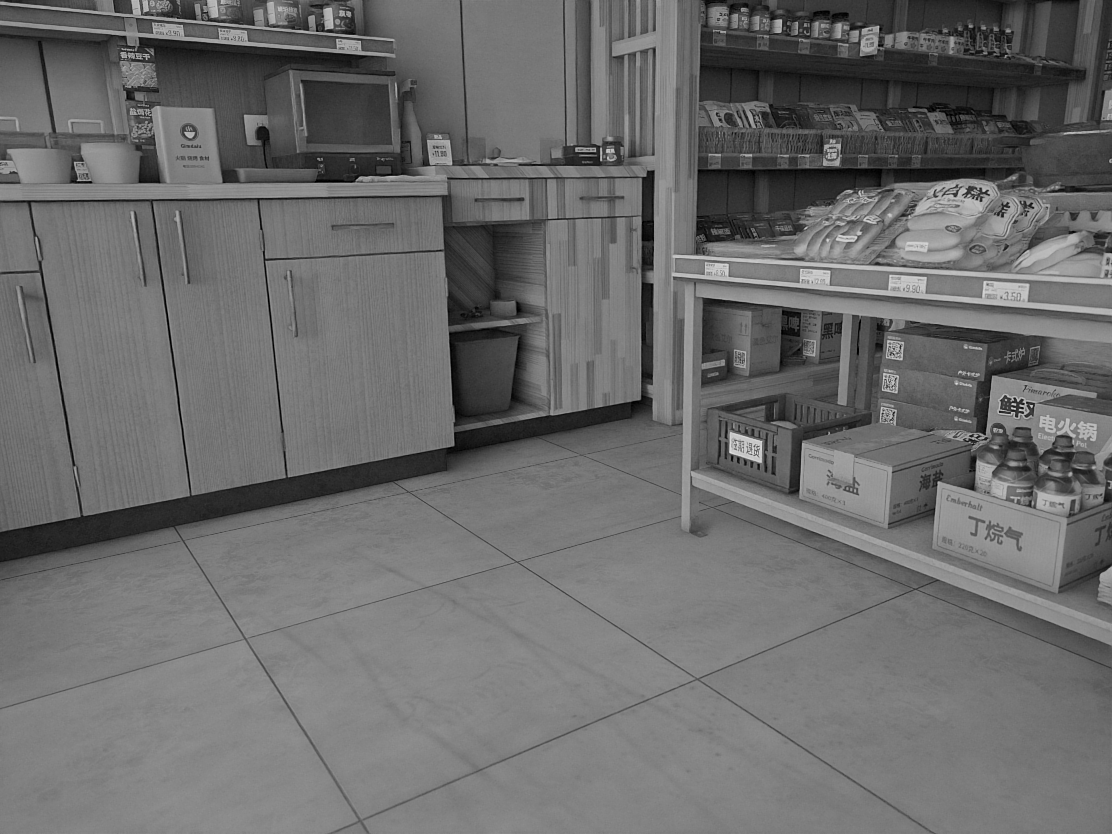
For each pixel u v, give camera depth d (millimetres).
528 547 2041
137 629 1692
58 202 1903
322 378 2303
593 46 3141
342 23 2416
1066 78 4179
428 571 1921
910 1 4061
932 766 1241
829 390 3497
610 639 1609
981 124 3935
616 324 3014
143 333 2045
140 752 1313
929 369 2218
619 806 1170
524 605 1750
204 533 2176
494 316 2894
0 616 1762
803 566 1906
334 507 2339
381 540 2104
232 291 2136
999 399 2088
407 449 2482
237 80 2515
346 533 2153
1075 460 1447
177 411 2120
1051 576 1410
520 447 2865
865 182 4137
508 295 3045
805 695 1419
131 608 1781
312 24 2507
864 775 1224
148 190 1975
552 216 2787
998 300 1345
